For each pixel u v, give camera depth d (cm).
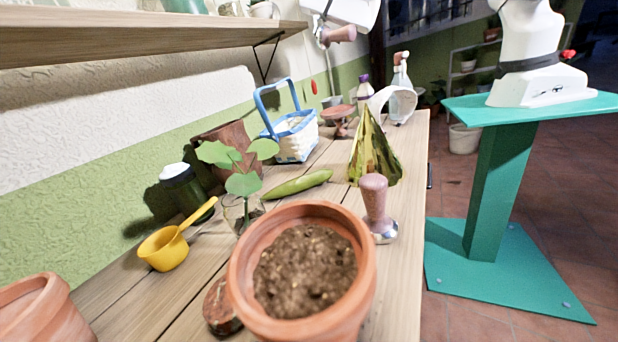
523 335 71.0
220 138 42.7
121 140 41.2
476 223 85.7
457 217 121.1
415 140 49.5
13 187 30.6
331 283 14.5
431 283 92.4
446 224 117.5
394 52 268.2
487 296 82.5
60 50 28.3
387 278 22.3
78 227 36.5
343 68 143.6
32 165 32.0
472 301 83.4
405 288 20.9
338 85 137.2
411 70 268.5
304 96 100.5
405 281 21.5
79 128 36.1
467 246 97.0
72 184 35.7
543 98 57.0
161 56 46.6
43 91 32.6
